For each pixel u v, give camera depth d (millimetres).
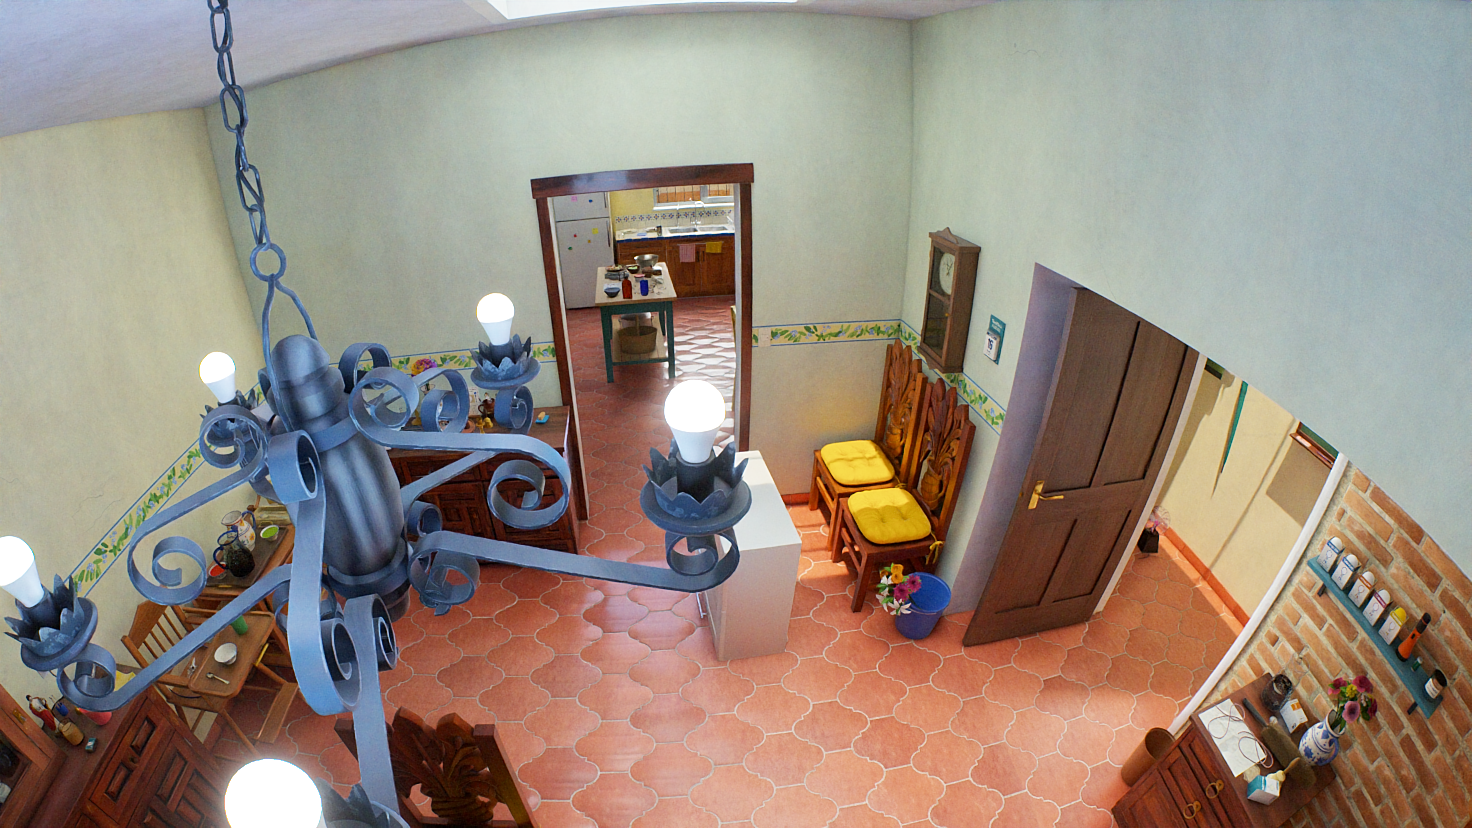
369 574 671
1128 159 1248
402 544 722
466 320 3298
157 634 2228
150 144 2288
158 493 2386
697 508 587
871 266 3051
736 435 3683
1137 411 1876
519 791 1539
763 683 2639
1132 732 1830
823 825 1941
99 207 1997
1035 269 1877
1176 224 1108
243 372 3181
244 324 3202
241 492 3078
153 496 2349
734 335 4703
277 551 2719
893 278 3075
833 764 2185
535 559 686
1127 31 1073
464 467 890
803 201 2904
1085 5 1208
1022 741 2021
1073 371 1813
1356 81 375
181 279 2618
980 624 2487
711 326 6863
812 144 2754
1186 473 2657
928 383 2751
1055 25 1390
